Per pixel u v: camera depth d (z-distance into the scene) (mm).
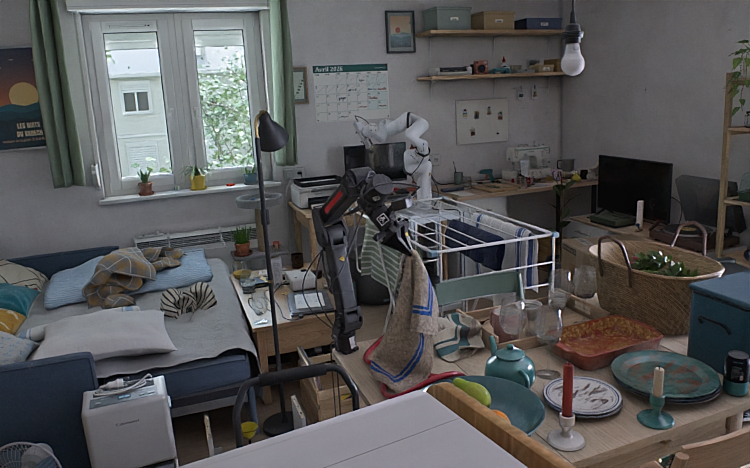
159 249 3687
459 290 2166
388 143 4499
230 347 2553
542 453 664
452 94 4797
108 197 4084
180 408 2461
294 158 4159
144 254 3666
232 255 4088
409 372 1606
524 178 4651
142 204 4098
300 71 4311
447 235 2684
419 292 1537
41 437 2185
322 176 4404
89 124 3843
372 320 4002
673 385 1451
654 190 4109
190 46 4104
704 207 3897
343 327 1759
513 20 4590
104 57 3927
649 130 4270
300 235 4469
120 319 2597
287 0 4199
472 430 718
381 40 4502
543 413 1265
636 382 1478
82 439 2246
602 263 1920
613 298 1908
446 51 4710
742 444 1128
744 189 3595
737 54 3178
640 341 1748
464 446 686
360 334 3778
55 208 3901
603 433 1309
